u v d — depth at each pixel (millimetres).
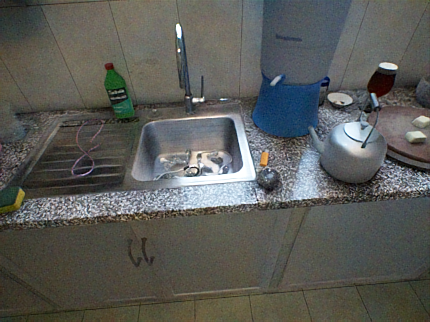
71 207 716
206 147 1126
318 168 789
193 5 877
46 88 1047
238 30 944
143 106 1118
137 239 817
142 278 1034
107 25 902
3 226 692
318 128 944
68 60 976
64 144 943
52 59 969
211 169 1035
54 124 1036
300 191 724
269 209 724
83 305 1178
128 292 1127
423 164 750
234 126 992
